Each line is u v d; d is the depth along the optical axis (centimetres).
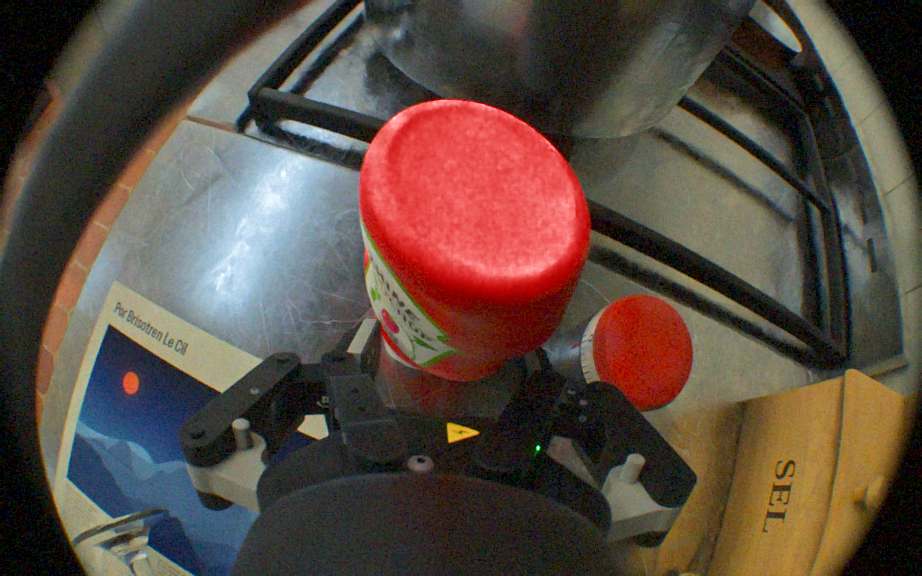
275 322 23.0
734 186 38.7
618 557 21.9
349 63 34.6
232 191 24.9
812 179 43.7
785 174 37.3
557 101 26.5
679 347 20.0
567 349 23.7
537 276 9.4
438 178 9.9
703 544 22.8
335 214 25.7
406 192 9.7
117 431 18.8
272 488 8.1
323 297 24.0
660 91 25.9
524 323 10.3
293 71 31.5
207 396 21.0
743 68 43.9
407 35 25.9
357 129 28.9
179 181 24.5
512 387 17.0
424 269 9.3
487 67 25.1
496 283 9.3
